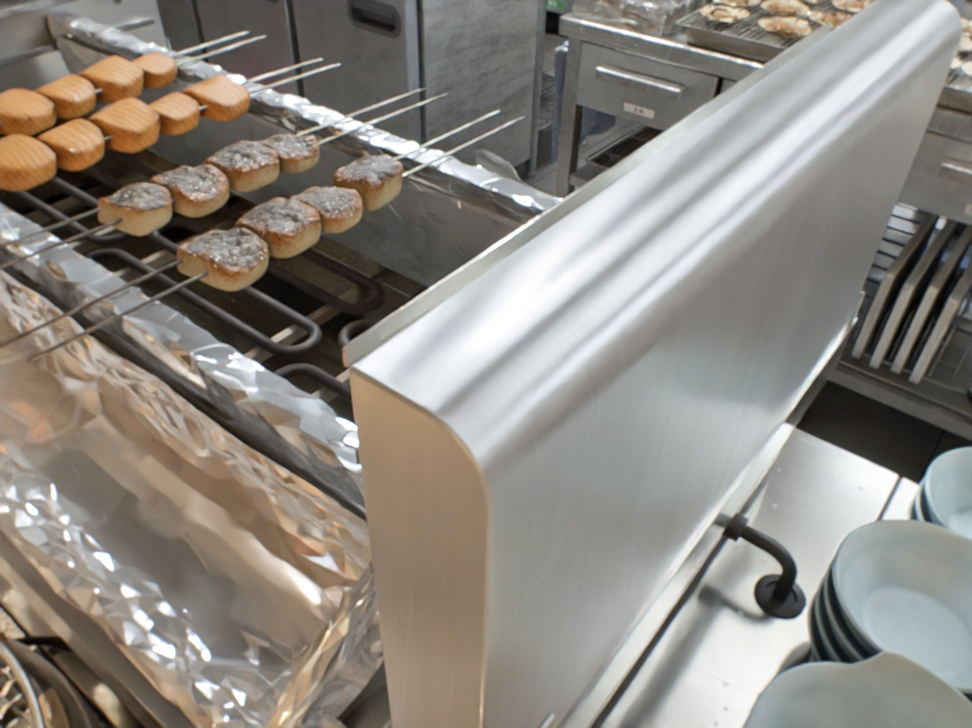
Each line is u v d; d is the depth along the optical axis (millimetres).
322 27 2247
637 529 335
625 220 266
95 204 805
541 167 2936
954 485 650
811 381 567
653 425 285
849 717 482
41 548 428
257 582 417
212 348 442
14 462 484
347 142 666
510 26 2370
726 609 634
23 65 890
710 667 596
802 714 481
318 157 632
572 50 1782
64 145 614
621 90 1746
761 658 602
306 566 411
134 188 555
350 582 398
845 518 707
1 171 586
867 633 538
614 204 274
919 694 462
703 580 655
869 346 1845
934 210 1465
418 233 657
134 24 946
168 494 459
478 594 225
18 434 503
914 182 1463
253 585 416
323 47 2286
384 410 205
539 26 2519
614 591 350
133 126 642
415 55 2123
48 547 429
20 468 481
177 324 457
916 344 1834
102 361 491
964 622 545
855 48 402
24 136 618
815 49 400
